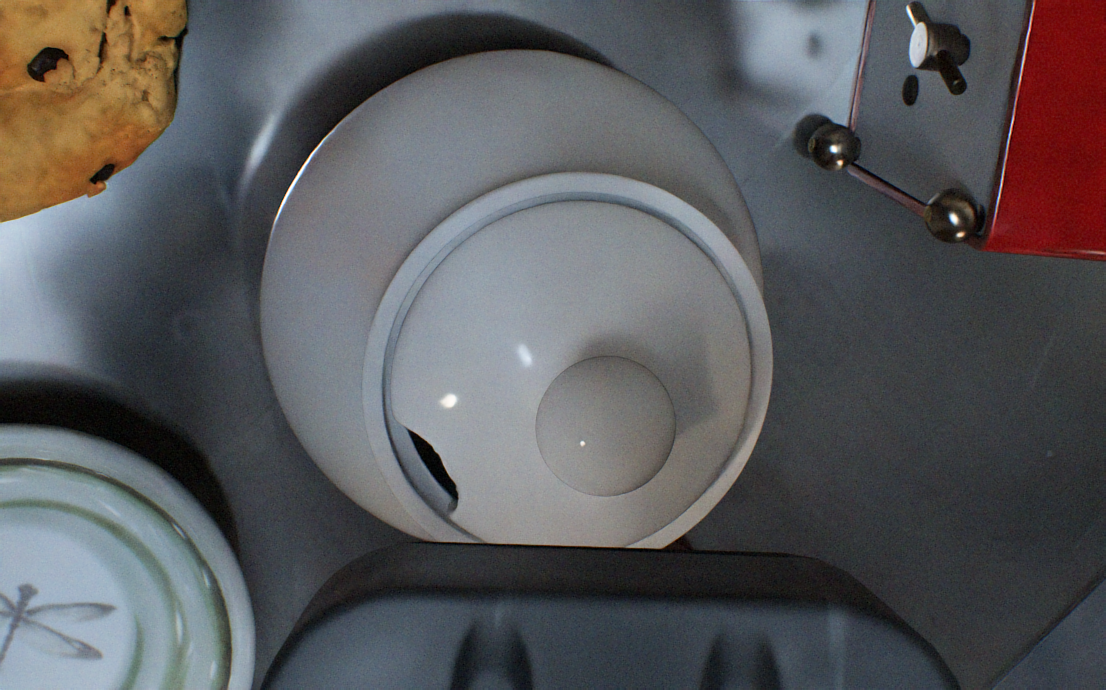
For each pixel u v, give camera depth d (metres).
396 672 0.142
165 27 0.414
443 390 0.370
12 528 0.444
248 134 0.441
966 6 0.413
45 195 0.416
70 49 0.408
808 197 0.470
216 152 0.441
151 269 0.445
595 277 0.368
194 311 0.449
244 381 0.455
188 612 0.453
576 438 0.351
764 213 0.469
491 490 0.375
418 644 0.142
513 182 0.374
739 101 0.461
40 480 0.440
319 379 0.404
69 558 0.448
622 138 0.402
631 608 0.142
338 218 0.401
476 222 0.377
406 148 0.399
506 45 0.447
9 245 0.437
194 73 0.436
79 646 0.454
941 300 0.482
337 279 0.398
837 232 0.473
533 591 0.142
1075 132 0.394
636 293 0.370
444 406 0.370
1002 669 0.511
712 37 0.456
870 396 0.485
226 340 0.452
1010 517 0.500
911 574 0.499
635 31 0.452
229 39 0.436
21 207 0.418
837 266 0.475
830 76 0.463
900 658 0.142
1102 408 0.498
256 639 0.471
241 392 0.455
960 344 0.486
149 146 0.438
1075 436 0.498
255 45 0.437
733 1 0.455
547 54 0.418
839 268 0.475
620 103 0.409
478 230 0.374
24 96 0.411
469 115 0.400
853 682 0.142
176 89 0.436
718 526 0.486
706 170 0.414
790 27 0.459
